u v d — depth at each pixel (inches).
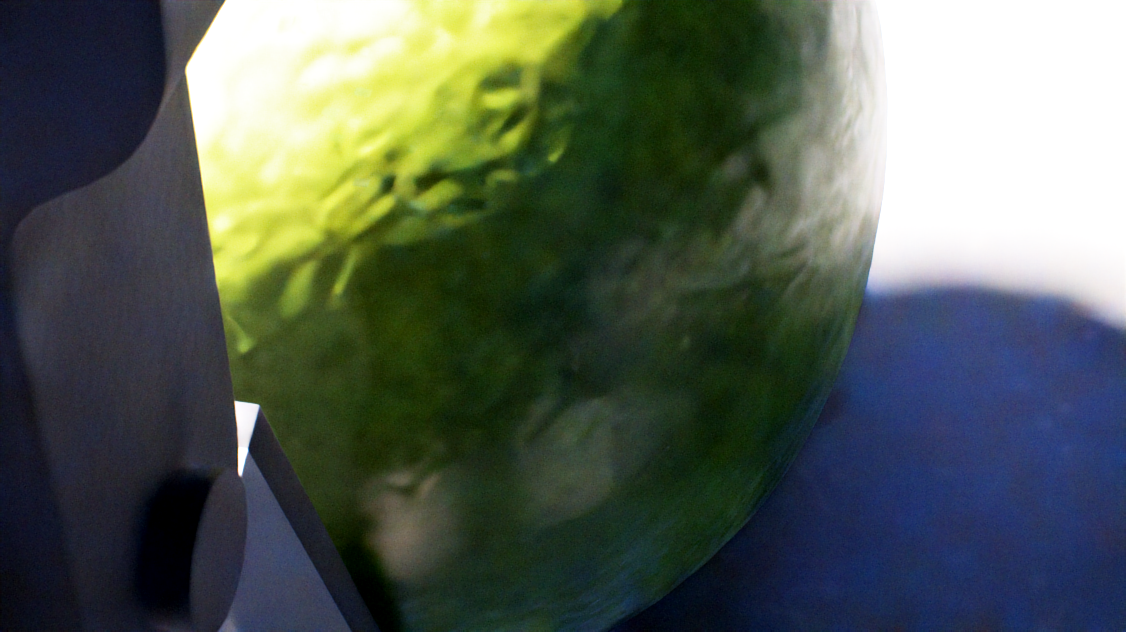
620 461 4.15
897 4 6.42
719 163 4.08
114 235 2.50
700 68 4.05
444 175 3.84
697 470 4.31
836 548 5.46
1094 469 5.48
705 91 4.05
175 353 2.73
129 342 2.58
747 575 5.46
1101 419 5.55
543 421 4.02
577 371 4.01
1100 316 5.72
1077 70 6.18
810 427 4.70
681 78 4.02
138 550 2.68
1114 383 5.60
